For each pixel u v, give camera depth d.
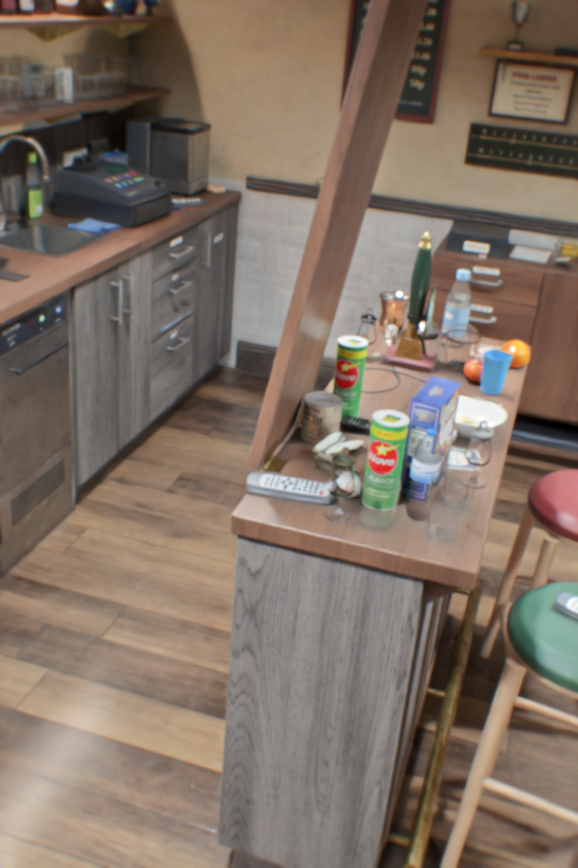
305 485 1.764
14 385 2.857
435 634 2.520
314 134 4.223
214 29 4.168
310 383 2.033
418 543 1.654
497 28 3.830
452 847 2.101
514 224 4.102
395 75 1.679
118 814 2.235
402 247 4.311
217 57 4.214
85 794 2.281
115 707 2.555
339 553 1.654
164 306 3.821
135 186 3.688
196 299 4.152
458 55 3.914
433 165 4.123
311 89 4.147
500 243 3.841
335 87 4.113
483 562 3.364
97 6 3.646
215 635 2.867
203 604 3.002
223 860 2.144
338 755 1.863
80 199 3.626
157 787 2.318
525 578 2.735
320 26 4.030
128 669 2.696
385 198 4.222
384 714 1.786
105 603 2.964
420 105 4.028
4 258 3.033
